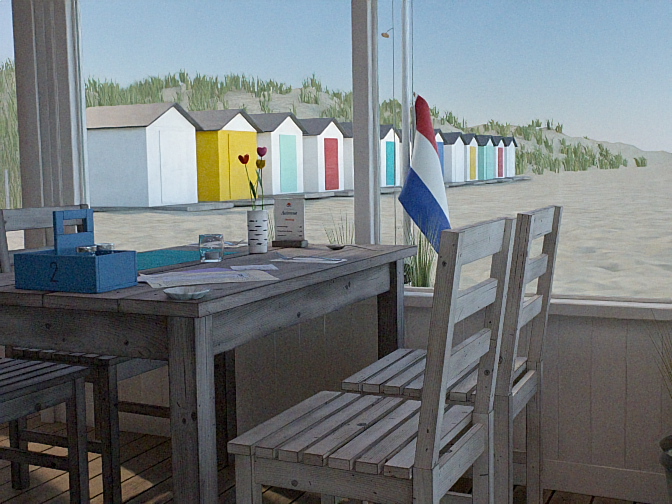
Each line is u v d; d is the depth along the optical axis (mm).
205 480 1687
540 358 2388
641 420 2543
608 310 2528
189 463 1673
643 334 2518
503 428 2051
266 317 1932
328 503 2091
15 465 2747
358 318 2893
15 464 2747
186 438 1671
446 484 1664
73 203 3373
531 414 2406
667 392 2505
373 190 2875
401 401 2013
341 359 2933
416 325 2809
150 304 1637
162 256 2461
